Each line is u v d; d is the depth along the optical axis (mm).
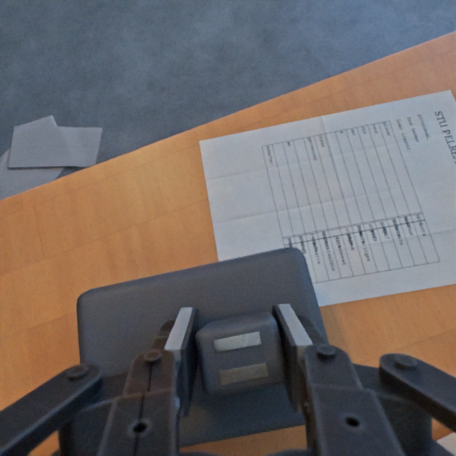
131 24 1378
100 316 131
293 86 1209
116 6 1415
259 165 195
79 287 188
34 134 1262
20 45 1416
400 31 1222
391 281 170
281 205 187
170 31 1344
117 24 1386
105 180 205
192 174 199
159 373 73
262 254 133
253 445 157
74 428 68
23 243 199
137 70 1309
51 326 184
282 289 126
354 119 197
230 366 96
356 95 201
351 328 166
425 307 165
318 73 1212
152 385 68
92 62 1346
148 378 71
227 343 97
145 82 1289
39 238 199
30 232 201
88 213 200
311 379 68
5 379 179
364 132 194
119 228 195
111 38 1369
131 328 129
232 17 1328
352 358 162
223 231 187
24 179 1224
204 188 196
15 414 60
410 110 194
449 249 171
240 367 95
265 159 196
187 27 1340
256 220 187
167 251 188
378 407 52
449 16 1216
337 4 1287
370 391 56
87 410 69
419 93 197
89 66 1342
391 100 198
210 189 195
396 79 201
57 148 1233
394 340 162
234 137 202
